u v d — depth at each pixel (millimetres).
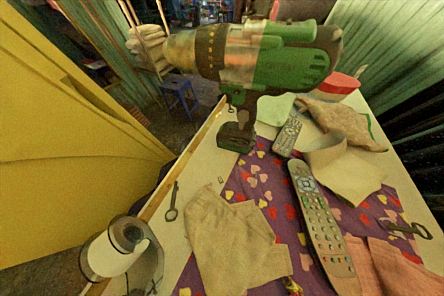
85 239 371
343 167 242
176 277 156
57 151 295
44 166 284
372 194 220
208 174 242
